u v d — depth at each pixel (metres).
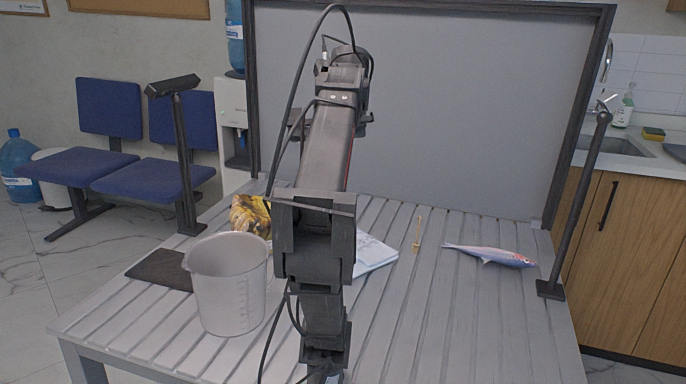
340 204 0.408
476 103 1.215
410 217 1.309
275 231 0.428
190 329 0.837
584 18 1.053
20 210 2.760
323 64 0.719
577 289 1.631
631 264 1.532
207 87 2.396
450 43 1.173
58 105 2.773
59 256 2.308
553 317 0.913
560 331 0.874
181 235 1.158
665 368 1.727
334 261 0.441
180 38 2.322
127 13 2.335
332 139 0.480
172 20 2.292
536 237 1.228
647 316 1.593
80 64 2.589
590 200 1.483
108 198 2.969
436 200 1.374
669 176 1.344
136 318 0.863
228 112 2.009
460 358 0.797
